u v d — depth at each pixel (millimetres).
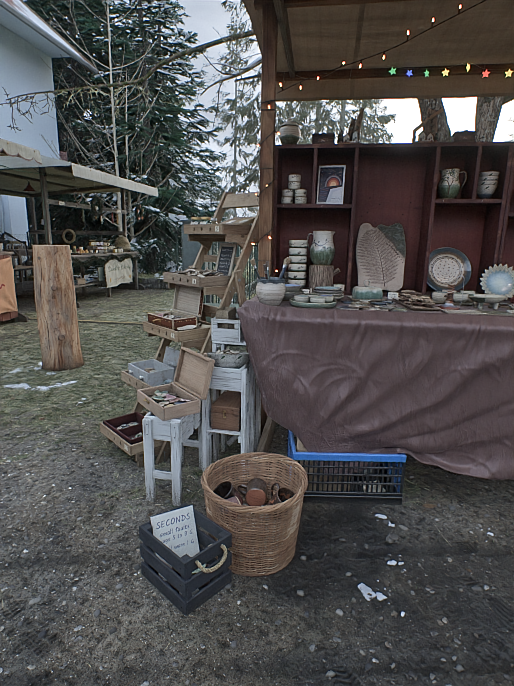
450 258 2407
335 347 1828
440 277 2403
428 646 1241
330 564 1548
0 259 5353
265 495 1652
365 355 1811
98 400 3052
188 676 1145
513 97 5896
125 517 1787
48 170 7343
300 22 2276
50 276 3523
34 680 1128
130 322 5766
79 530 1704
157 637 1254
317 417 1882
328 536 1694
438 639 1263
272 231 2288
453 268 2399
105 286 9867
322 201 2308
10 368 3745
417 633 1281
